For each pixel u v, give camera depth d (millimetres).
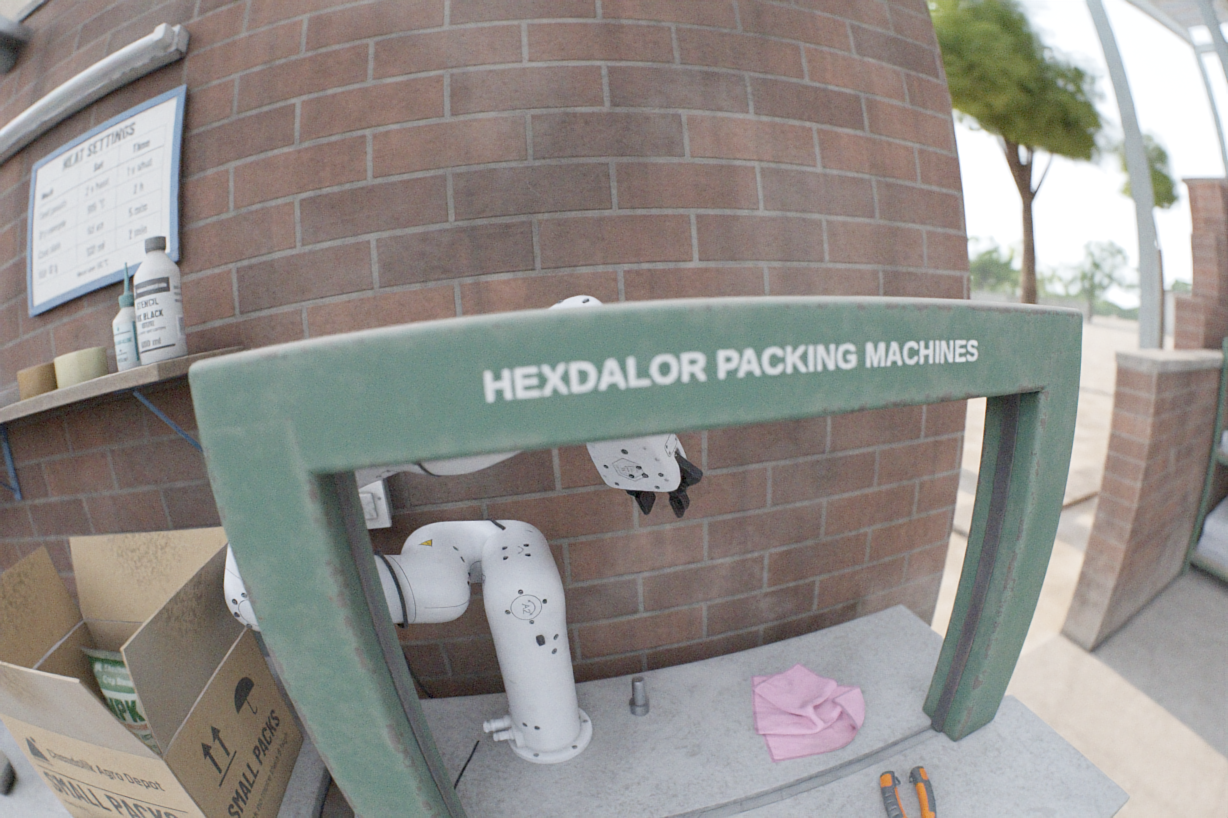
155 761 293
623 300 767
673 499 643
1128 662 1274
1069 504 2703
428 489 782
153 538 522
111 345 609
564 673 628
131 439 655
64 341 577
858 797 503
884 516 961
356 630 341
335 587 329
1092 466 3195
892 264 834
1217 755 608
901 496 958
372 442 311
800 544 934
